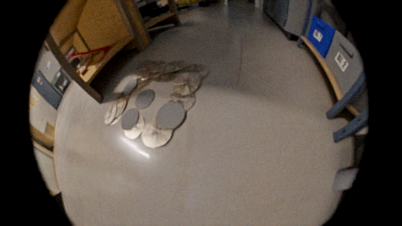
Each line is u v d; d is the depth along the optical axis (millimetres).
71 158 285
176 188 223
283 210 130
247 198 184
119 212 170
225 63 428
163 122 315
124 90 441
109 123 364
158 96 386
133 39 566
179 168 251
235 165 235
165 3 2297
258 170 216
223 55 462
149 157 274
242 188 201
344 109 180
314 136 208
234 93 343
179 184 229
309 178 149
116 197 202
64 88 1702
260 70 384
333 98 240
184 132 301
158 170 253
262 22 791
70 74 215
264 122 277
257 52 454
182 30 757
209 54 479
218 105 329
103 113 405
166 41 668
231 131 282
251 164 228
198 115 322
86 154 296
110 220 137
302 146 210
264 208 155
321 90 282
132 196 210
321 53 245
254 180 205
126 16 384
